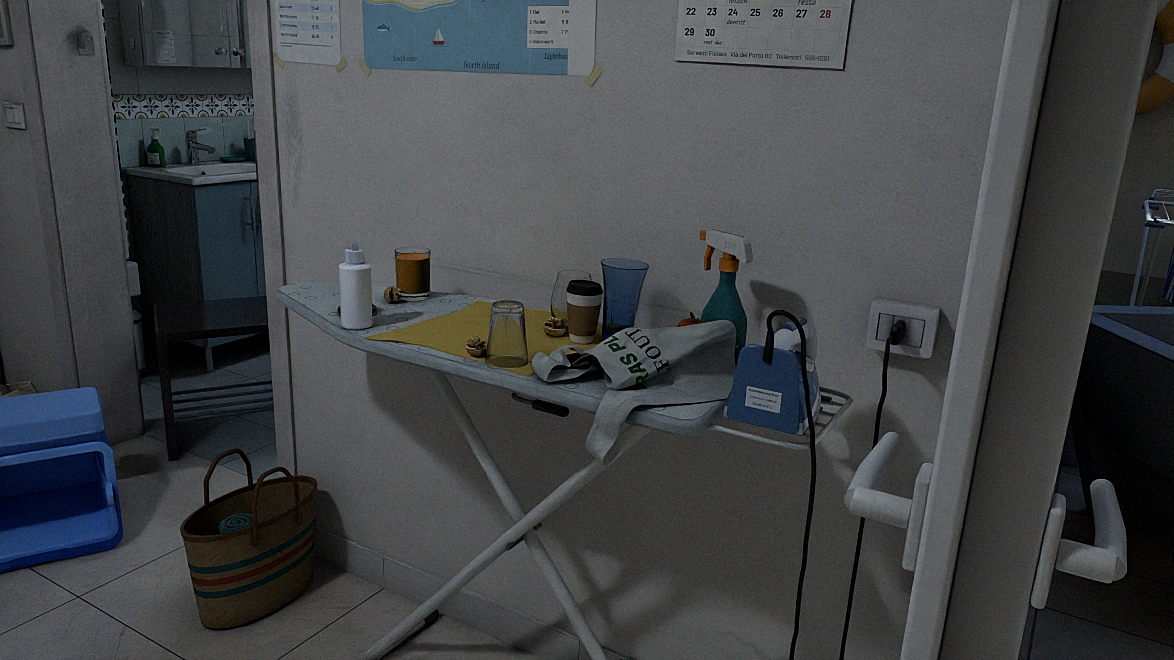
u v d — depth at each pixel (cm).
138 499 266.2
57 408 236.5
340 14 192.0
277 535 208.9
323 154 204.4
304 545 219.1
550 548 194.8
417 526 216.3
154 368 376.0
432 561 216.3
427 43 181.1
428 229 192.6
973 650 58.4
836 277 147.2
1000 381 53.6
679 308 164.2
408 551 220.2
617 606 188.4
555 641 199.0
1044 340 51.9
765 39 143.9
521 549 199.5
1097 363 248.5
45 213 272.7
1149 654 213.4
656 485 176.0
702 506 171.3
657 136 158.6
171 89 378.2
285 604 216.9
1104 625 224.1
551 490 190.8
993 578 56.6
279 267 220.0
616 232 167.7
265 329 293.9
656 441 173.6
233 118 407.3
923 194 137.0
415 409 207.4
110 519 246.6
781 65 143.5
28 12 254.5
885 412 148.0
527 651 204.5
